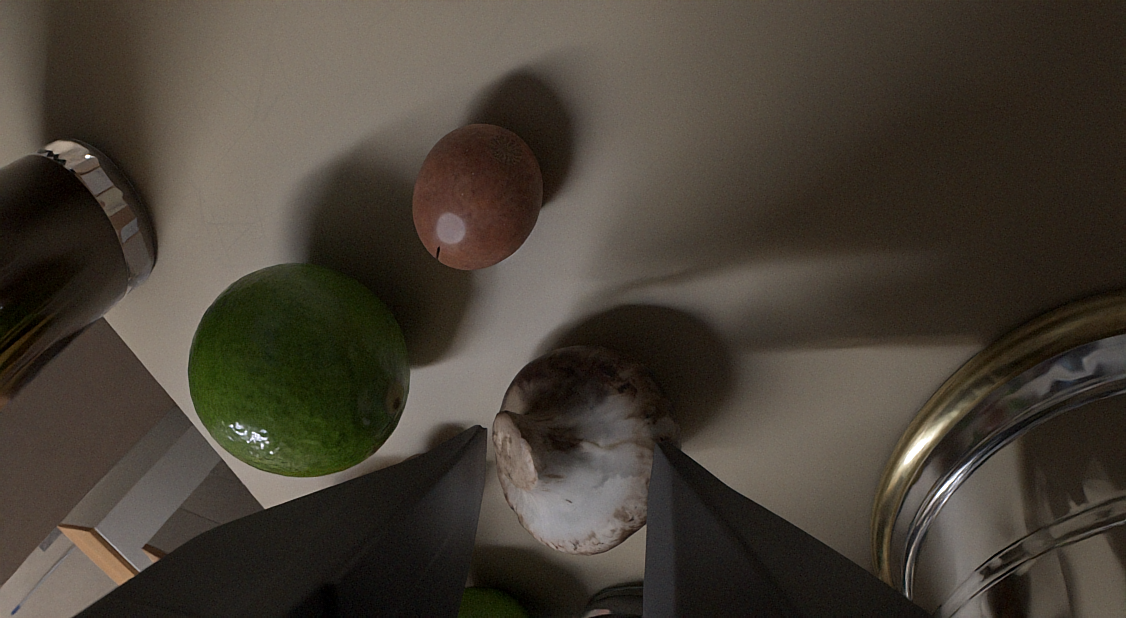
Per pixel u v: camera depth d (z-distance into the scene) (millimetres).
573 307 104
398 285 129
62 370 1201
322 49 86
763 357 82
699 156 64
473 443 89
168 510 1843
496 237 82
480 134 74
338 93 93
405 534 62
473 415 150
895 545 76
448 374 143
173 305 196
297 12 81
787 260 66
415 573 68
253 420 120
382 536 56
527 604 209
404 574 64
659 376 102
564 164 80
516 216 79
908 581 74
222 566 51
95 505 1951
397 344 122
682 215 73
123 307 219
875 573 88
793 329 73
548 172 84
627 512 98
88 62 116
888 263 52
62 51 116
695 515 60
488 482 168
